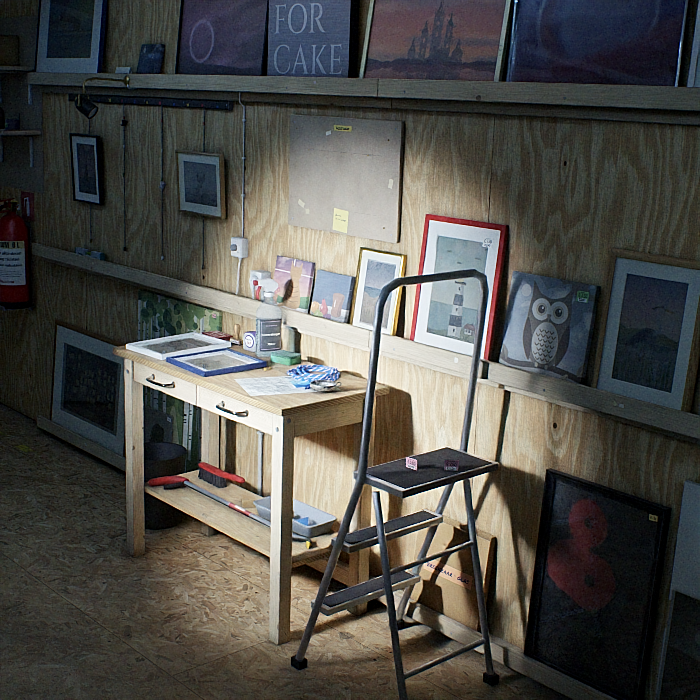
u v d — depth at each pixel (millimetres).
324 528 3771
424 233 3531
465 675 3424
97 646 3519
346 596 3412
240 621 3723
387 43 3527
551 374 3181
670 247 2905
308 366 3816
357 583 3765
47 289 5535
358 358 3872
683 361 2878
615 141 2988
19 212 5660
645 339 2962
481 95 3203
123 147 4813
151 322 4804
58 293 5454
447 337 3478
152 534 4417
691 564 2947
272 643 3582
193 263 4549
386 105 3582
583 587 3227
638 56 2866
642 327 2968
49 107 5289
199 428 4606
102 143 4966
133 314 4951
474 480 3535
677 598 2982
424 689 3335
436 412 3622
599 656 3200
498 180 3307
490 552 3490
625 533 3109
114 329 5092
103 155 4972
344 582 3950
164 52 4515
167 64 4510
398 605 3751
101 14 4770
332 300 3880
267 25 3950
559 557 3285
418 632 3690
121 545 4300
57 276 5439
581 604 3236
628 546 3104
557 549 3289
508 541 3460
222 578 4045
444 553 3271
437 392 3607
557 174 3144
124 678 3334
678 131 2844
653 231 2937
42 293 5581
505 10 3171
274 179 4090
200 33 4260
